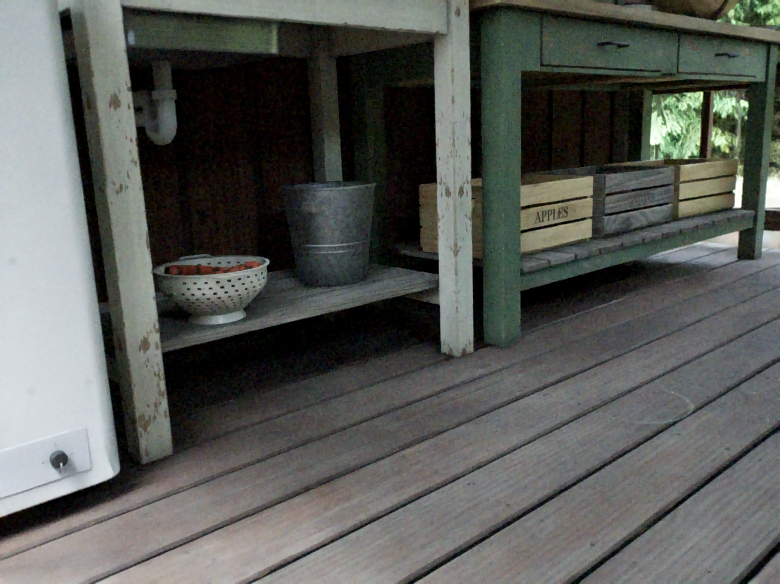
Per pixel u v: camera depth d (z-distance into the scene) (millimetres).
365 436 1323
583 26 1866
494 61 1683
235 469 1218
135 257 1174
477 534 990
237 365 1762
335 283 1725
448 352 1774
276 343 1939
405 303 2333
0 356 969
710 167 2655
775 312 2060
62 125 981
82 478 1068
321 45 1952
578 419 1363
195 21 1257
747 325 1942
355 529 1025
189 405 1511
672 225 2465
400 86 2170
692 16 2367
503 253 1769
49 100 964
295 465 1217
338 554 955
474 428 1341
